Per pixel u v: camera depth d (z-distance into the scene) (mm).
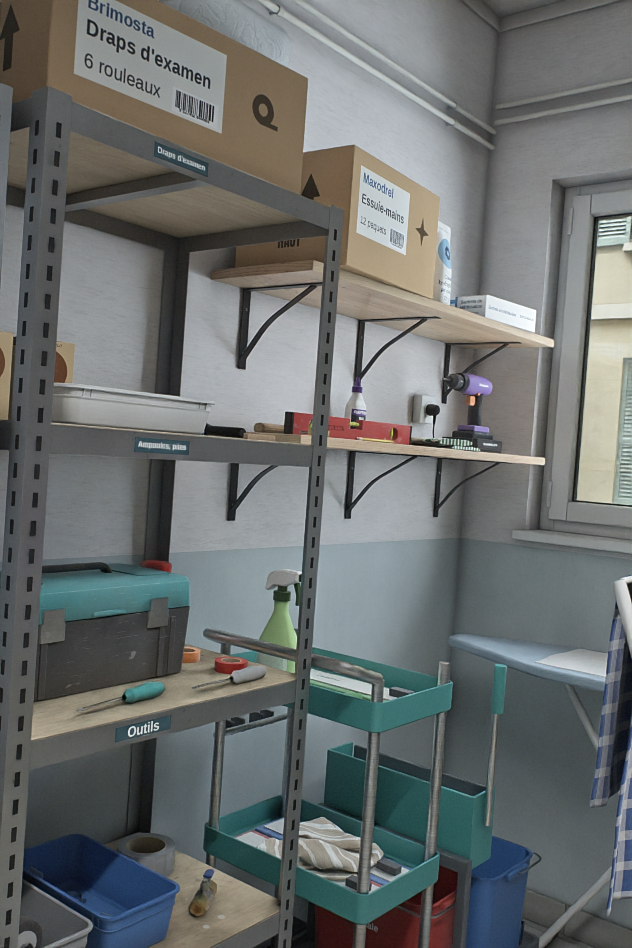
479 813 2086
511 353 2911
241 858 1927
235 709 1562
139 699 1463
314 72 2281
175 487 2019
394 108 2555
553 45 2847
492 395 2950
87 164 1483
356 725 1747
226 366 2115
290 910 1716
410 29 2587
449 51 2752
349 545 2536
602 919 2668
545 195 2851
